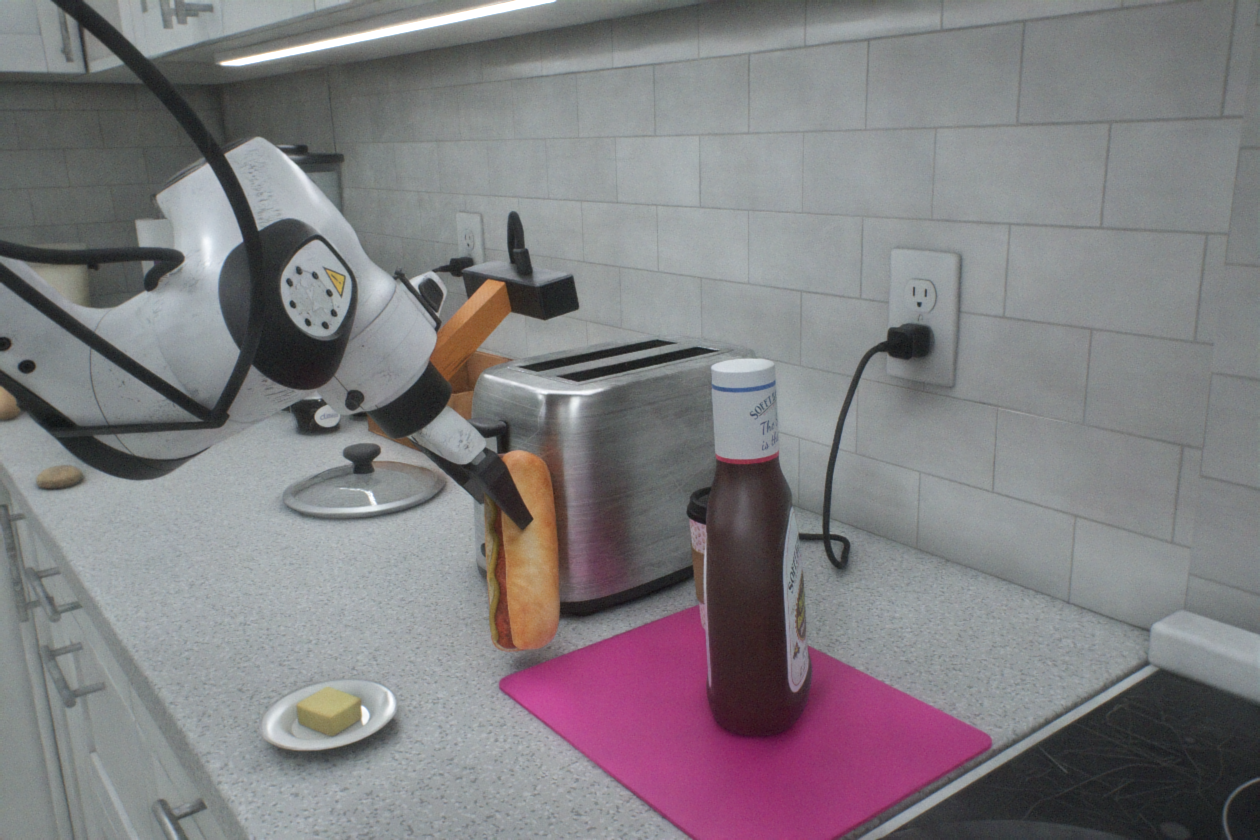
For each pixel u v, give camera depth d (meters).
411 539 1.055
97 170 2.248
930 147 0.900
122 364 0.531
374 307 0.676
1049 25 0.798
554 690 0.754
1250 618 0.760
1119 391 0.805
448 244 1.630
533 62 1.354
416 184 1.679
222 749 0.702
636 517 0.876
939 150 0.893
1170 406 0.777
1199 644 0.736
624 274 1.280
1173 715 0.699
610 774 0.657
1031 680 0.756
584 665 0.788
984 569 0.934
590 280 1.340
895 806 0.623
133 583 0.973
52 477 1.243
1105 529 0.835
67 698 1.201
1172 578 0.799
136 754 1.136
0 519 1.427
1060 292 0.829
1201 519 0.774
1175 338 0.765
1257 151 0.702
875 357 0.989
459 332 0.742
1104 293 0.801
